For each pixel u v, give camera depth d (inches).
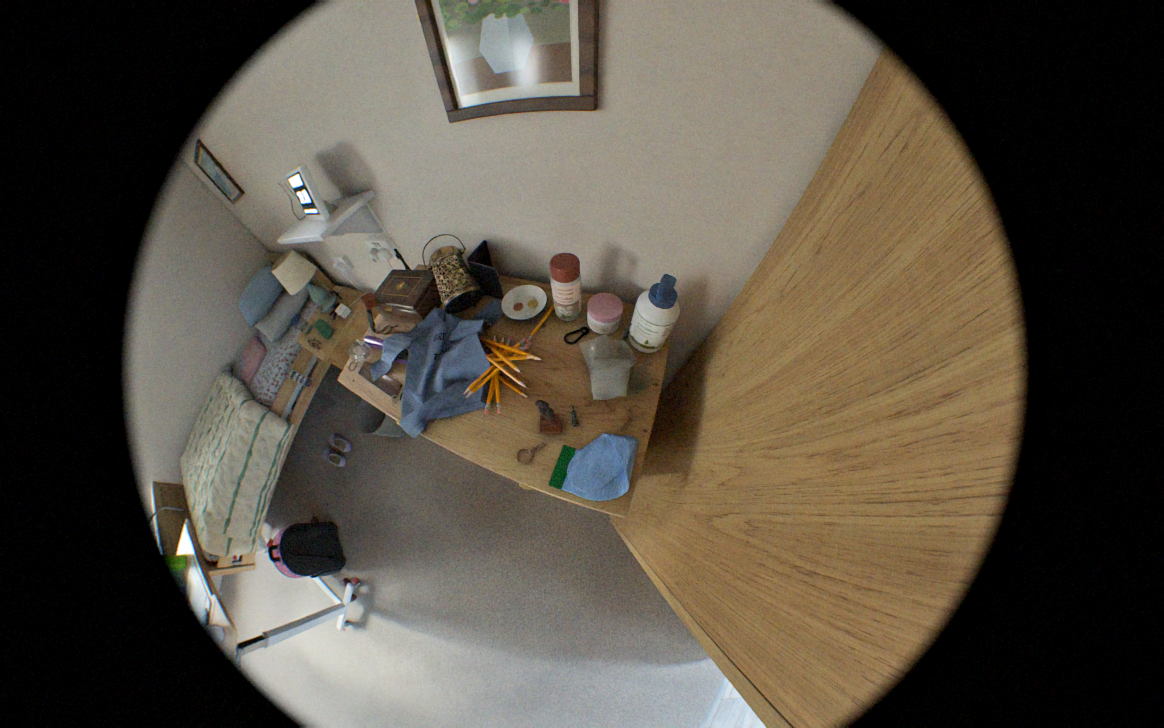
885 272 3.87
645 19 4.33
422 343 20.57
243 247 30.80
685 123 8.39
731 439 12.34
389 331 21.98
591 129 10.28
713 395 17.06
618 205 14.63
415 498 44.03
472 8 4.23
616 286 21.99
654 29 4.65
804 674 2.05
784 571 4.85
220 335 30.57
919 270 2.70
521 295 22.50
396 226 22.03
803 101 4.78
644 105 8.23
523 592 36.13
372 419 45.75
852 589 2.50
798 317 8.61
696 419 19.08
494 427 17.59
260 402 30.23
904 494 2.39
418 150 13.05
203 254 20.61
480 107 9.39
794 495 6.11
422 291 19.94
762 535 6.75
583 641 31.02
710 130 8.20
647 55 5.84
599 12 4.41
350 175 15.51
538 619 33.41
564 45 6.00
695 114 7.77
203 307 24.22
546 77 7.69
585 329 20.88
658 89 7.24
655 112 8.40
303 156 12.74
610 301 19.46
